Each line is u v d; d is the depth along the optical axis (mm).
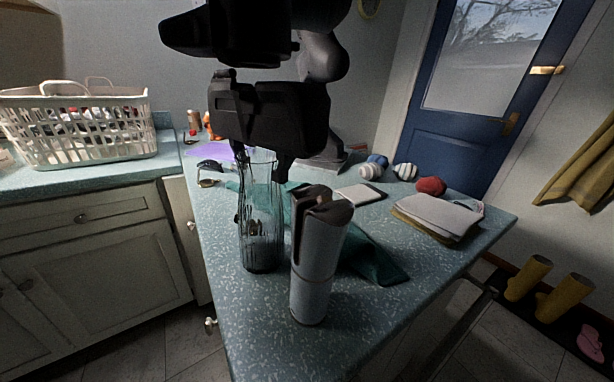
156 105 1110
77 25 857
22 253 618
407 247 414
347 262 356
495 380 924
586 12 1014
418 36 1665
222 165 737
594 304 1172
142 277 854
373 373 479
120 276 804
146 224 770
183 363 919
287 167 252
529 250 1359
